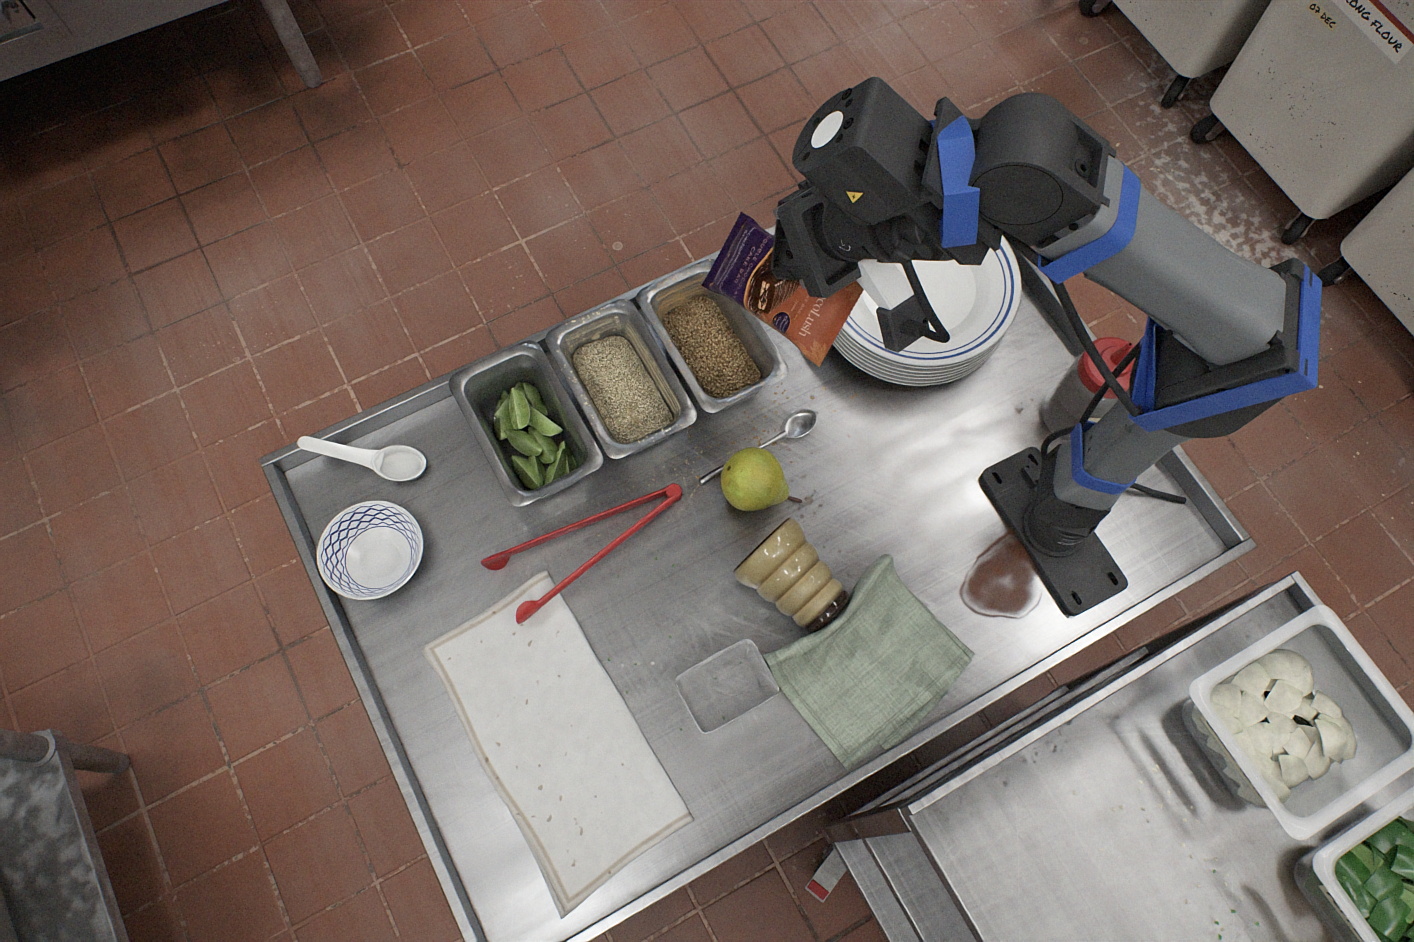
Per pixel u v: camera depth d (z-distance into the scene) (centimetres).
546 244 221.0
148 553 193.1
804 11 247.6
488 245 220.3
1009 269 113.3
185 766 178.9
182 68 235.7
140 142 227.7
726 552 107.6
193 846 174.2
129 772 178.5
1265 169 218.9
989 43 245.6
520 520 108.2
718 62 240.9
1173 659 103.8
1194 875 96.2
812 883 165.4
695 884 174.4
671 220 224.1
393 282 216.3
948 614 105.8
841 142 59.0
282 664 186.1
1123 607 106.6
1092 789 98.8
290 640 187.6
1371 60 185.3
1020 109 58.1
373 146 229.2
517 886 95.0
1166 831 97.6
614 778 98.0
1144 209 60.9
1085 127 59.0
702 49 242.5
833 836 154.3
